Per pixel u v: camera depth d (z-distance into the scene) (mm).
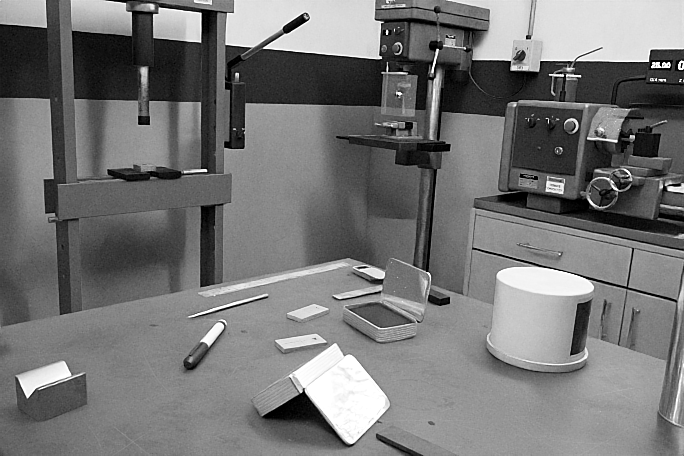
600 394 740
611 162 2587
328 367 667
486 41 2944
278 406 633
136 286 2738
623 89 2521
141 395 683
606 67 2560
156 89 2630
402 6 2584
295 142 3178
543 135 2353
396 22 2624
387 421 656
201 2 2314
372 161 3552
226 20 2562
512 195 2641
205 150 2574
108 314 906
